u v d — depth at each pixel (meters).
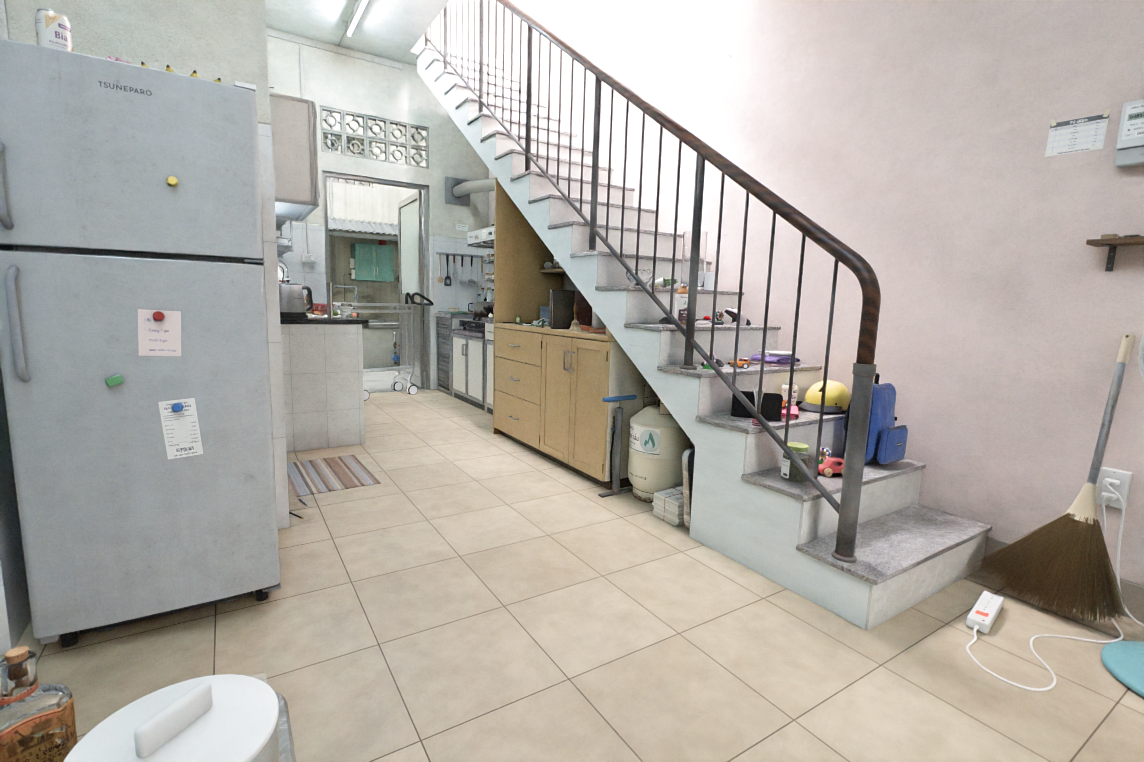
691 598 1.850
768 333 2.827
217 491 1.573
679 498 2.485
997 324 2.084
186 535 1.546
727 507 2.151
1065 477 1.936
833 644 1.619
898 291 2.383
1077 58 1.853
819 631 1.683
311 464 3.165
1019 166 2.002
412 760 1.170
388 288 7.890
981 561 1.983
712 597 1.861
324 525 2.348
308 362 3.401
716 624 1.703
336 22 4.554
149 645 1.523
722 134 3.165
